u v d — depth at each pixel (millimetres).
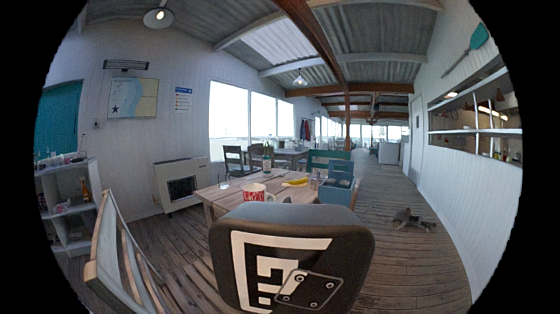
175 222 1519
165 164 1527
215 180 2548
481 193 384
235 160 2285
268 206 55
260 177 979
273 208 53
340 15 1331
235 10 1358
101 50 559
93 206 579
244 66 2858
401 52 1607
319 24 1438
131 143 1307
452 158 1037
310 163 1500
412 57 1493
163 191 1500
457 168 901
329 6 1096
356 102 6405
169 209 1558
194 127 2127
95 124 786
